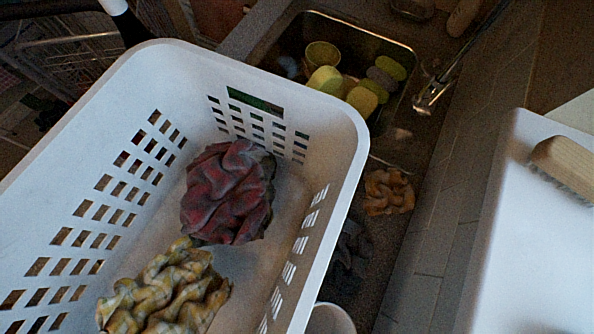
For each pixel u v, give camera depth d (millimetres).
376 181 507
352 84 741
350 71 811
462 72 614
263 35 664
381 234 471
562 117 272
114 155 353
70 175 307
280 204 485
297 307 219
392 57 699
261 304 419
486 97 422
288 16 691
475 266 227
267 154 495
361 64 768
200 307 312
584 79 250
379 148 538
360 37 697
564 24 325
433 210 411
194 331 309
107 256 404
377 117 769
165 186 474
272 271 439
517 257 222
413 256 397
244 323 408
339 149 341
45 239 306
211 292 351
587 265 221
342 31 708
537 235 230
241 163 348
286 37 703
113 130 338
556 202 242
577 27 298
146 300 305
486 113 397
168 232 462
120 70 319
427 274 338
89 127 308
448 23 674
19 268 290
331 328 405
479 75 499
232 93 492
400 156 531
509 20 488
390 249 460
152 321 287
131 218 474
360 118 295
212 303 317
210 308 313
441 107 581
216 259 445
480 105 429
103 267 404
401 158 529
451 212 354
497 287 213
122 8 322
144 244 453
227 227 352
